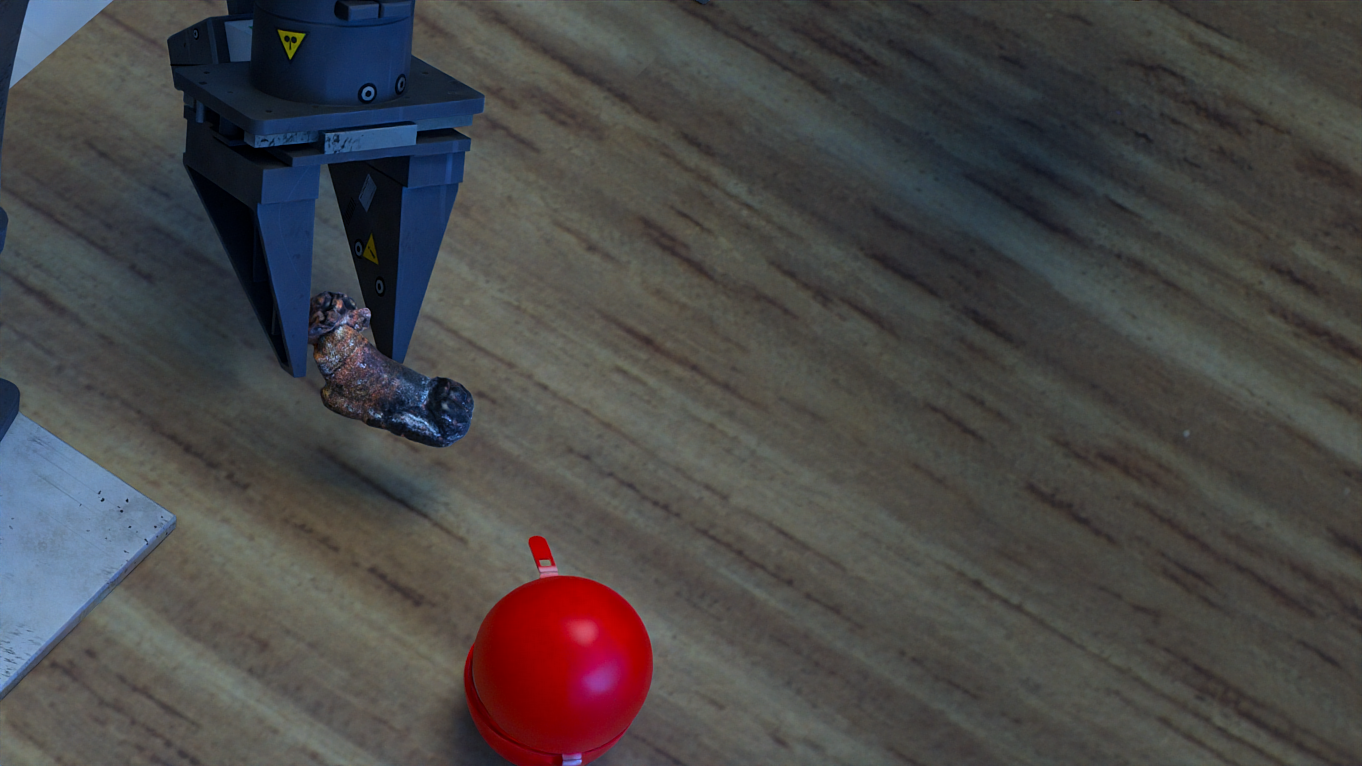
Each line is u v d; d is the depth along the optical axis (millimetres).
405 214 1429
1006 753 1425
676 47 1658
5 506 1462
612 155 1614
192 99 1433
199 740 1408
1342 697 1450
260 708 1418
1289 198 1620
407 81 1419
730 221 1593
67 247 1562
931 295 1572
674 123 1628
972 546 1488
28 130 1604
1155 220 1607
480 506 1487
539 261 1572
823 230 1593
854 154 1622
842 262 1581
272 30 1402
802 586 1470
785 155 1620
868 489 1503
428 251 1439
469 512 1484
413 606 1453
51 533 1455
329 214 1583
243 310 1545
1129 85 1659
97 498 1467
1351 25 1692
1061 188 1616
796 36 1667
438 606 1454
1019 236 1597
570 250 1577
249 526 1474
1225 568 1488
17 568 1443
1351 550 1497
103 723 1410
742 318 1558
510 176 1602
